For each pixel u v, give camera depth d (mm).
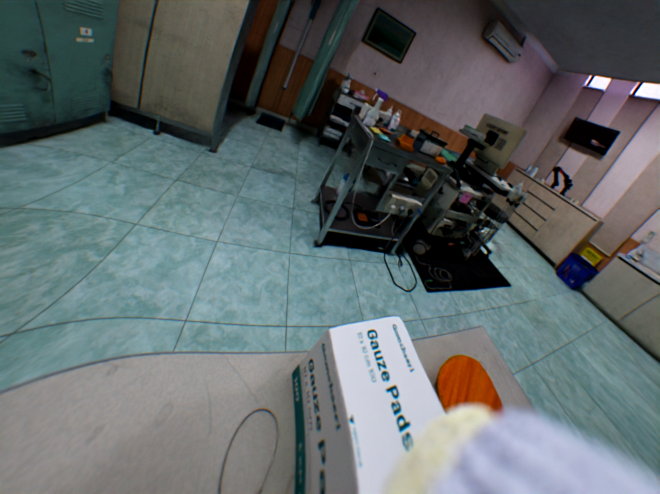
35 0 748
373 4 2598
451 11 2883
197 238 951
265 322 783
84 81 990
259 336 726
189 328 634
